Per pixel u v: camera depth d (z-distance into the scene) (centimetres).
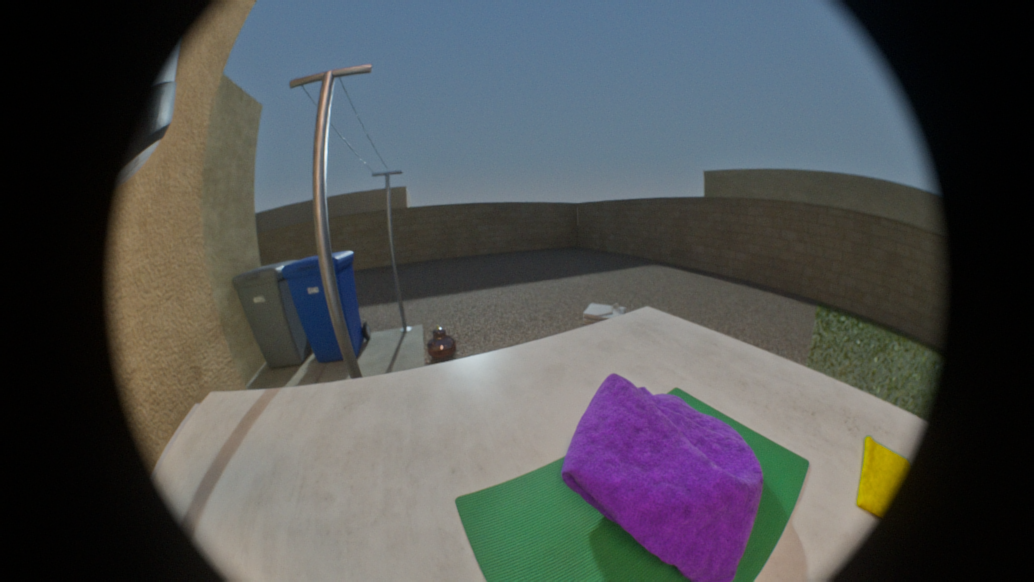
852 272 169.0
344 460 21.4
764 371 33.2
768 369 33.4
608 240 813.2
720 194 629.3
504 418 32.8
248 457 14.0
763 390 28.6
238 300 123.4
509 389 39.6
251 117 105.2
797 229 272.9
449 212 753.0
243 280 114.6
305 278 146.4
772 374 31.6
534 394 38.1
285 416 25.0
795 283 290.8
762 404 25.7
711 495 11.8
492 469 24.0
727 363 39.1
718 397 30.8
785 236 300.4
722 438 18.8
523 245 888.8
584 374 42.8
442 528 15.7
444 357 188.2
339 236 617.6
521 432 30.1
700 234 494.6
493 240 837.7
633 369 42.8
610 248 810.0
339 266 161.4
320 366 165.1
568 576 10.8
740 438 17.7
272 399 27.5
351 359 70.2
